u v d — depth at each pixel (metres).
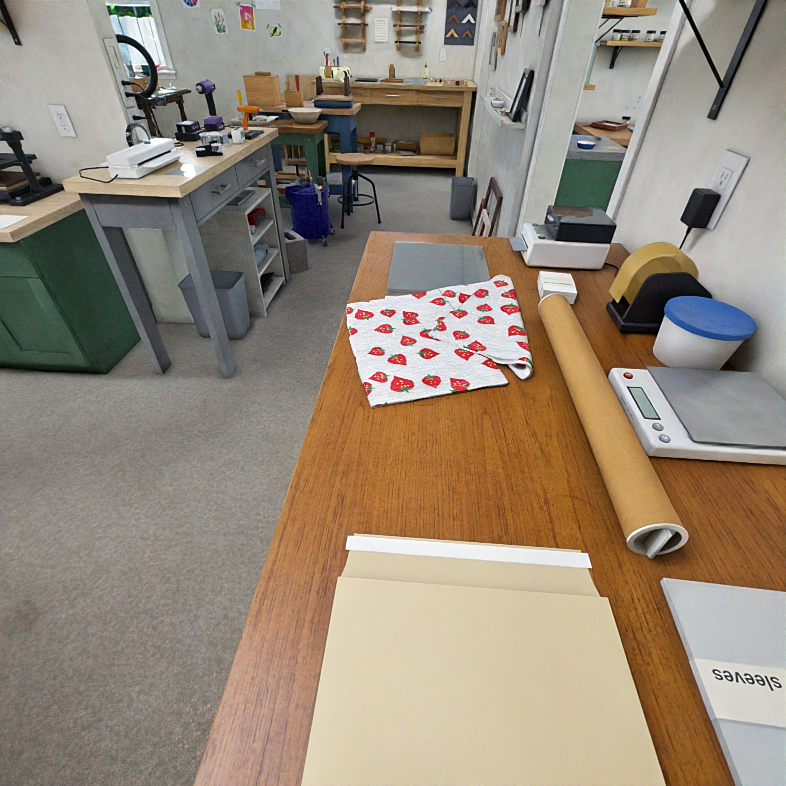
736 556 0.425
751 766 0.295
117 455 1.669
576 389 0.566
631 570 0.412
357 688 0.322
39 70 1.699
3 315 1.796
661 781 0.286
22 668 1.109
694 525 0.452
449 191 4.644
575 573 0.407
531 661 0.339
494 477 0.495
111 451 1.684
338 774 0.285
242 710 0.319
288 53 4.978
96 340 1.972
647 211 0.970
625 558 0.421
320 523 0.443
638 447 0.466
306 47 4.931
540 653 0.344
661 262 0.678
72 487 1.548
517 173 2.169
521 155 2.103
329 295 2.732
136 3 4.806
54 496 1.517
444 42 4.812
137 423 1.806
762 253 0.638
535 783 0.284
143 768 0.965
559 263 0.937
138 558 1.347
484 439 0.541
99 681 1.091
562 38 1.687
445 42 4.811
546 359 0.680
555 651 0.345
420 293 0.830
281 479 1.598
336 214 3.961
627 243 1.055
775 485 0.496
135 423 1.806
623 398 0.587
